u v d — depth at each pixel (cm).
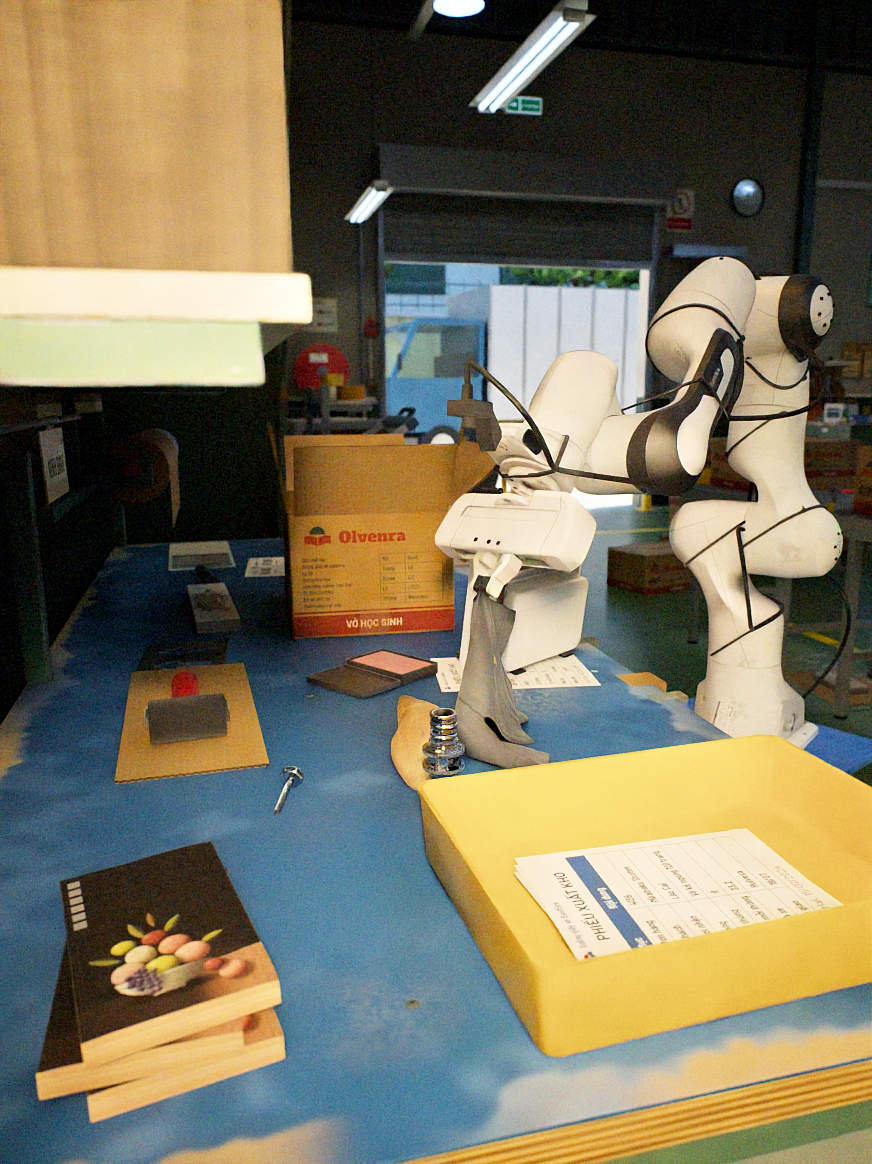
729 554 133.4
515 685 115.6
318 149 799.1
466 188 803.1
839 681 322.6
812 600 511.7
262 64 36.8
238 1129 45.8
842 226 942.3
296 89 784.8
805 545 126.7
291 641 137.1
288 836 76.3
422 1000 55.5
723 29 880.1
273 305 35.5
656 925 62.4
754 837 74.7
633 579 533.1
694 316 112.2
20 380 33.8
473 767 90.3
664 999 51.5
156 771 88.8
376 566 137.7
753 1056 50.7
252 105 37.0
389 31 794.2
